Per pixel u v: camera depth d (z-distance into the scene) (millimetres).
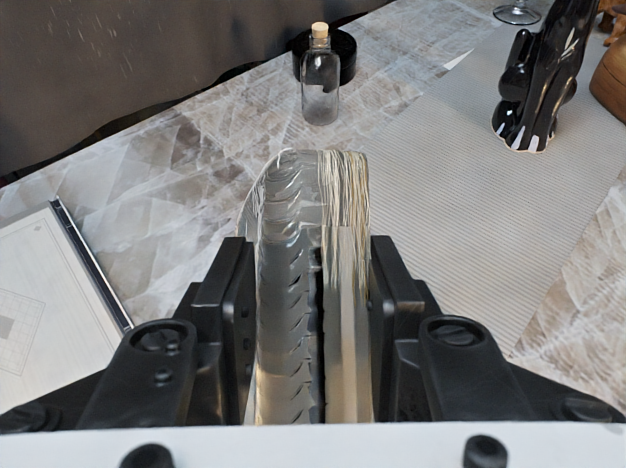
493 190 438
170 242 406
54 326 335
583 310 364
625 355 341
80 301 348
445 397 63
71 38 430
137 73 490
